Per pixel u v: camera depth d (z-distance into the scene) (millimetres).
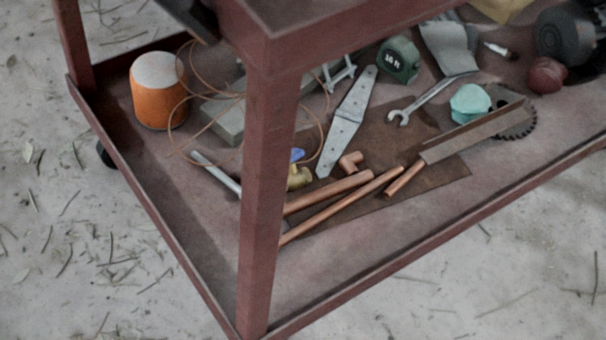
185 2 499
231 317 1014
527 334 1259
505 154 1240
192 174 1154
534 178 1163
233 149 1192
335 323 1238
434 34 1380
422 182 1182
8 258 1255
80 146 1413
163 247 1296
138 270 1264
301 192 1148
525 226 1396
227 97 1209
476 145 1246
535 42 1377
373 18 525
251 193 661
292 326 985
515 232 1386
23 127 1428
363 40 540
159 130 1199
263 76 508
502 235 1379
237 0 491
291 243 1095
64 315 1202
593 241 1390
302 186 1142
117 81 1259
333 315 1247
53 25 1606
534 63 1331
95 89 1220
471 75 1348
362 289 1053
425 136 1242
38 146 1404
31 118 1443
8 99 1467
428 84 1324
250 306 850
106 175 1378
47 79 1509
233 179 1156
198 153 1166
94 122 1162
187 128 1210
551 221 1409
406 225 1133
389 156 1209
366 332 1233
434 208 1158
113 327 1197
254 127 583
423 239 1121
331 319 1242
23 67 1523
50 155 1394
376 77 1322
